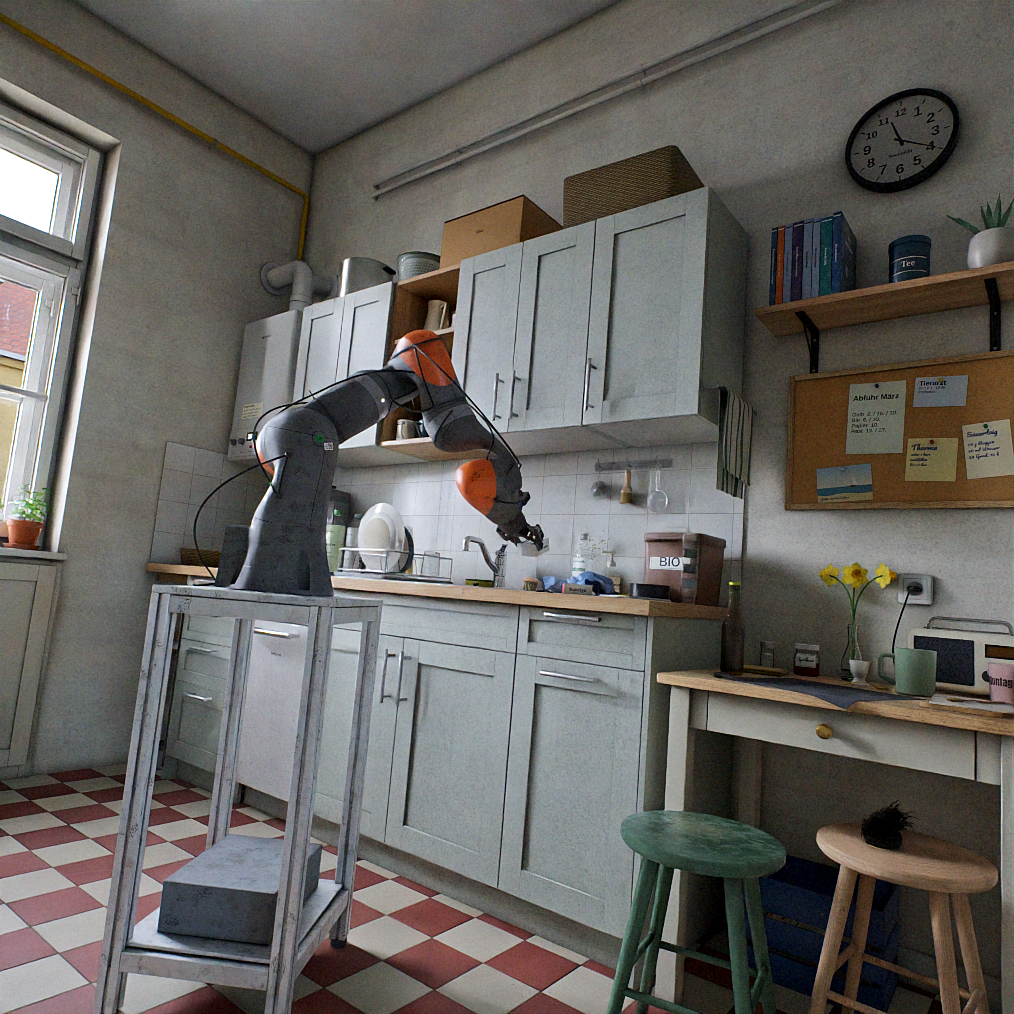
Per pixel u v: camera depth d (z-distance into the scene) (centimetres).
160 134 340.5
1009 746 129.8
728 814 214.7
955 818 181.5
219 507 361.2
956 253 200.2
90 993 149.4
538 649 197.0
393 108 364.0
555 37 307.1
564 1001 160.9
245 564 161.8
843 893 142.3
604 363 226.3
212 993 152.9
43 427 311.2
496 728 201.8
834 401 213.6
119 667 323.0
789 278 207.9
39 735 297.7
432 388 186.3
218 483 360.9
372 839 233.0
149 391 335.0
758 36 244.0
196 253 353.9
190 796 285.0
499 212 268.8
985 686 169.8
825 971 140.5
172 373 343.7
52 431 313.7
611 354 226.1
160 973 139.1
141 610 331.0
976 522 188.0
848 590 204.5
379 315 298.8
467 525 296.1
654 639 177.6
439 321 297.2
